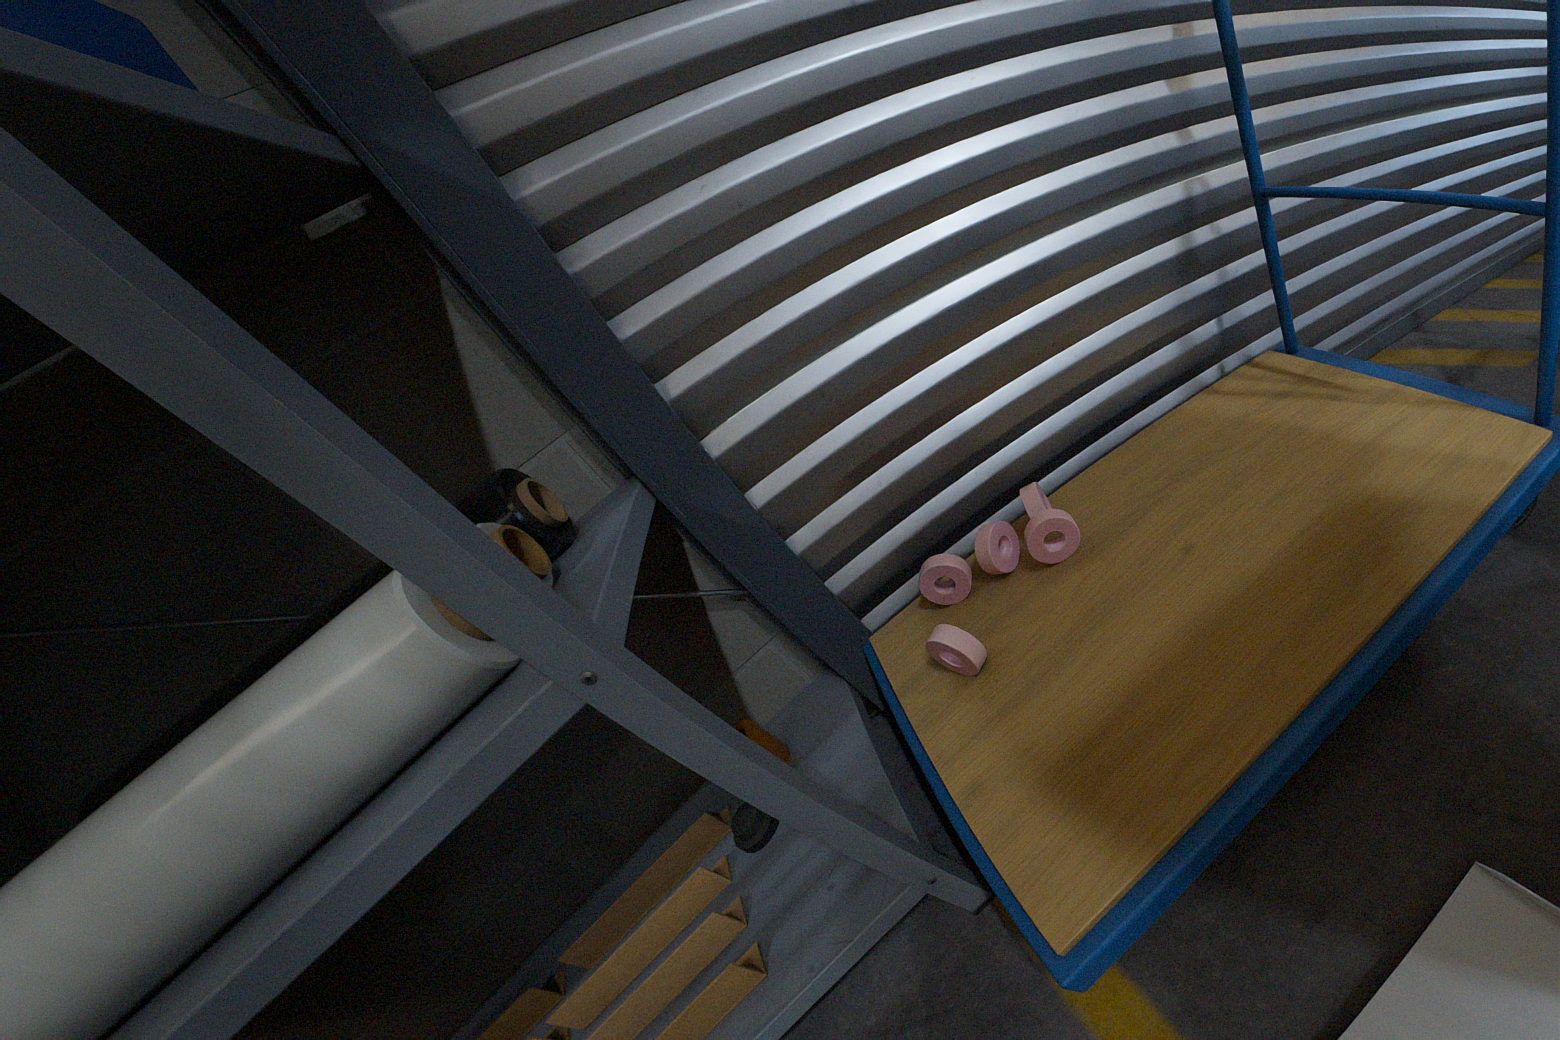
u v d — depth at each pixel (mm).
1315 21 855
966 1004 523
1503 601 826
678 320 421
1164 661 598
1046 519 683
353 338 210
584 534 373
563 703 225
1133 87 712
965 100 552
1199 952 558
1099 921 433
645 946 427
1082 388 880
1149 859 457
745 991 417
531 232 269
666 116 329
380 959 283
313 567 219
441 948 343
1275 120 912
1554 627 783
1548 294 665
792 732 669
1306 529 705
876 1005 517
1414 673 766
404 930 307
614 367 371
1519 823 613
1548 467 758
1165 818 481
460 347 286
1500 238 1638
